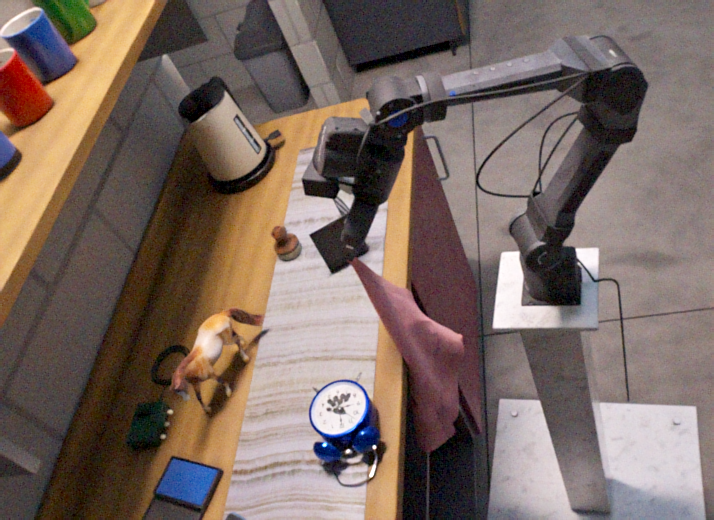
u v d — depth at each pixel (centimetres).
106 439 127.1
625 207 233.8
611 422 186.7
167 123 170.5
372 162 84.5
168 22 143.8
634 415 185.8
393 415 109.3
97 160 142.4
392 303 113.0
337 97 314.6
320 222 145.1
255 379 123.6
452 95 79.5
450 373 130.5
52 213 89.8
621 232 227.7
